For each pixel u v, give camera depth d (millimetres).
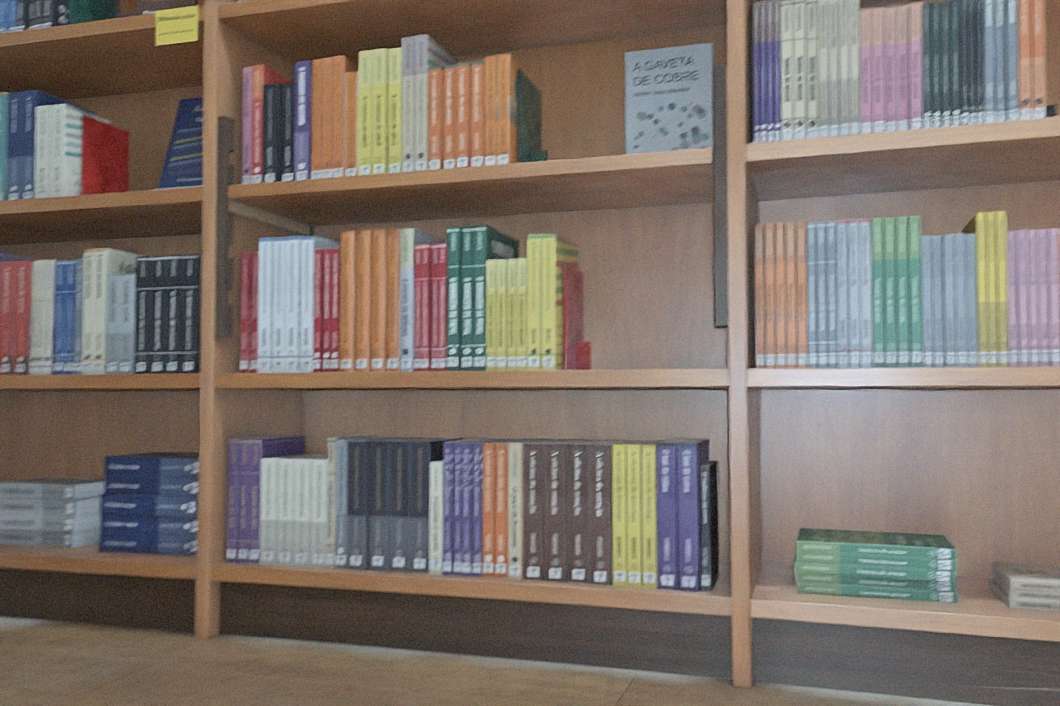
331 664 1394
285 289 1567
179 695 1258
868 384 1255
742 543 1292
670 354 1622
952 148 1257
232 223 1592
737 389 1303
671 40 1645
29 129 1744
